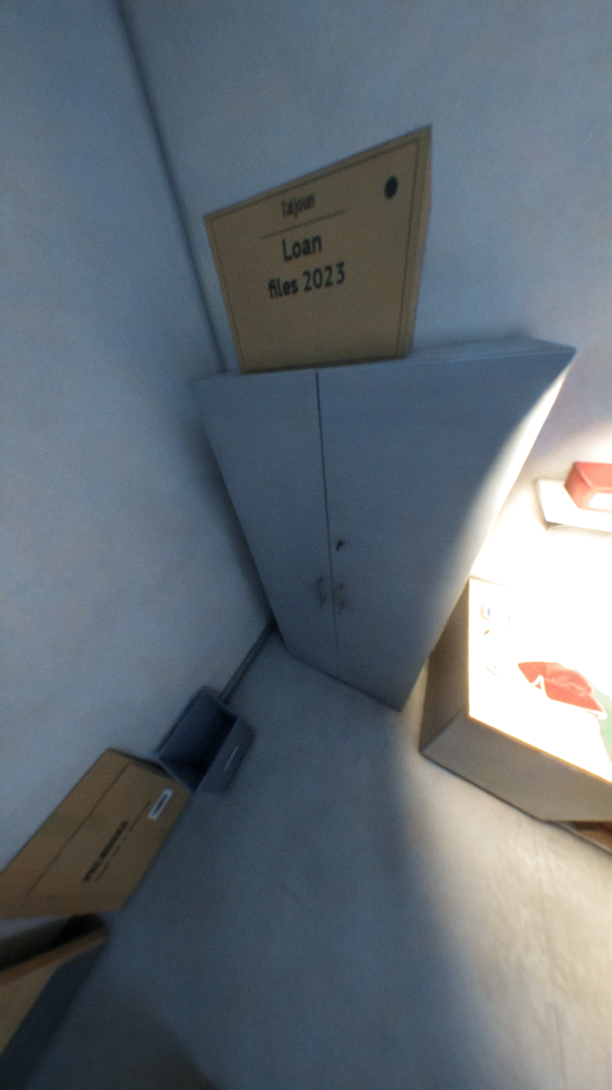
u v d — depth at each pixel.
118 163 0.633
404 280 0.397
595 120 0.421
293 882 1.030
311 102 0.540
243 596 1.544
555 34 0.396
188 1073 0.774
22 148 0.504
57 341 0.605
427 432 0.456
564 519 0.622
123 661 0.934
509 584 1.050
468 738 0.870
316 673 1.673
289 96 0.549
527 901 0.941
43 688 0.731
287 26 0.498
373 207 0.362
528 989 0.818
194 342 0.912
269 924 0.961
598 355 0.572
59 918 0.928
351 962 0.885
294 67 0.523
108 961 0.935
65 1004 0.859
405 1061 0.756
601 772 0.604
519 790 0.948
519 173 0.481
